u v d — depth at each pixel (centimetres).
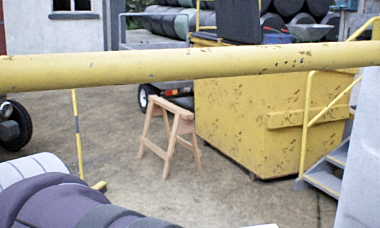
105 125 606.0
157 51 61.5
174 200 390.8
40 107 693.9
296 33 847.5
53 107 695.1
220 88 470.3
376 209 196.2
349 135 462.1
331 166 425.6
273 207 381.0
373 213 197.9
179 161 481.0
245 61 66.3
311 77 388.0
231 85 447.4
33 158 27.1
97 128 592.2
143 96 661.6
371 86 191.5
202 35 481.3
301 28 825.1
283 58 69.2
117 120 630.4
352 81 435.4
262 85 395.4
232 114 453.5
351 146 204.7
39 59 54.5
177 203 385.3
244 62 66.2
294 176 446.6
